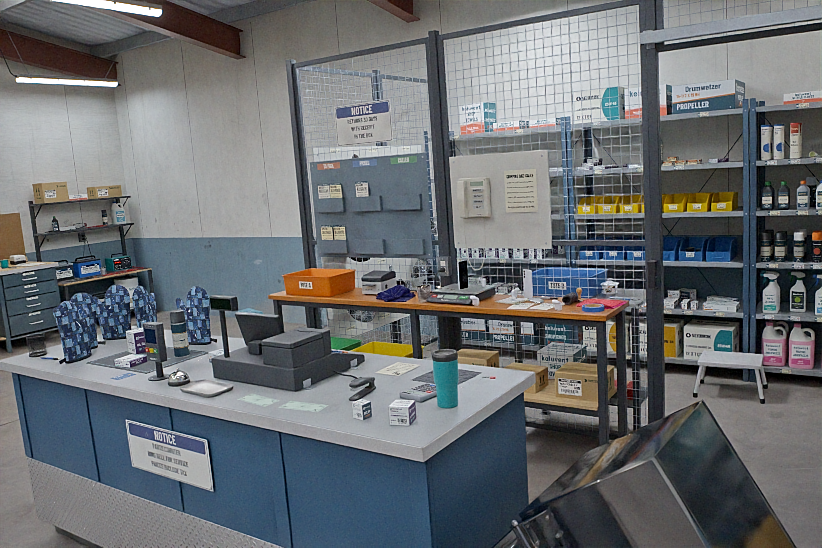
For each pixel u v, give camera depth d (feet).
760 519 6.806
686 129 17.516
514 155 12.963
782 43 16.003
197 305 10.690
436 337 21.148
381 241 14.964
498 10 19.800
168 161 29.055
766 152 15.299
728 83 15.458
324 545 7.450
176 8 23.280
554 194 19.788
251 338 9.132
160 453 8.832
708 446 6.874
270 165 25.798
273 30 24.638
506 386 7.783
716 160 16.129
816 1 15.479
